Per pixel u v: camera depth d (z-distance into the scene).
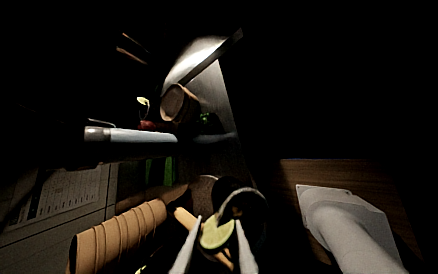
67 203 0.319
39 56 0.361
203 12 0.420
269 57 0.679
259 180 0.560
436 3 0.618
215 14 0.377
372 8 0.502
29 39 0.355
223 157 0.277
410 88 0.625
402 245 0.214
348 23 0.552
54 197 0.304
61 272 0.280
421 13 0.641
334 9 0.479
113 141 0.181
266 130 1.034
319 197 0.248
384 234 0.187
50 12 0.418
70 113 0.380
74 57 0.436
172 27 0.548
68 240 0.302
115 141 0.183
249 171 0.238
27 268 0.249
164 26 0.538
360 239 0.156
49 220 0.289
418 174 0.574
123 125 0.485
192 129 0.359
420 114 0.596
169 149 0.278
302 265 0.768
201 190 0.289
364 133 0.697
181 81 0.454
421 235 0.547
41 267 0.262
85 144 0.154
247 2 1.108
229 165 0.264
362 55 0.751
